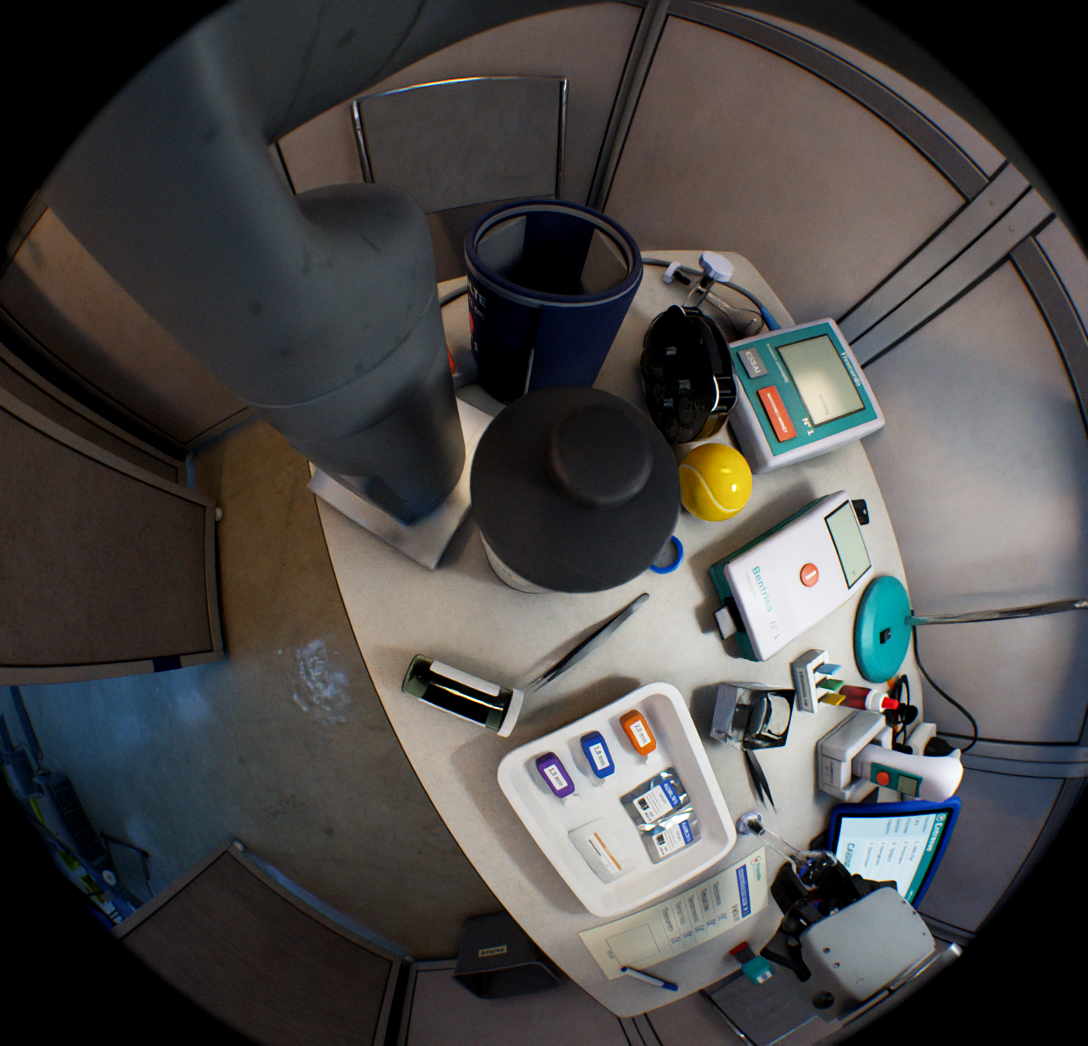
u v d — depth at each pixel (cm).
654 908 22.2
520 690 26.3
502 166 49.4
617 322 21.9
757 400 30.1
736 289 34.9
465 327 32.1
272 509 95.1
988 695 21.1
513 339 22.0
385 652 25.6
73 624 27.2
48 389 23.9
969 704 24.6
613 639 27.9
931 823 13.7
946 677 30.0
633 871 23.1
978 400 20.6
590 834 23.5
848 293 33.0
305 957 36.3
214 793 69.5
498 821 23.6
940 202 12.6
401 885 74.1
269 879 60.2
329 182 43.9
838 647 30.4
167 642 57.3
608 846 23.3
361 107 29.0
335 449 13.7
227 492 93.6
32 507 18.7
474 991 42.9
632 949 20.4
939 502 30.2
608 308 19.2
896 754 19.6
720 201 43.9
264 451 98.1
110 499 43.8
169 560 64.5
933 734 26.4
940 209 13.3
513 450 12.6
